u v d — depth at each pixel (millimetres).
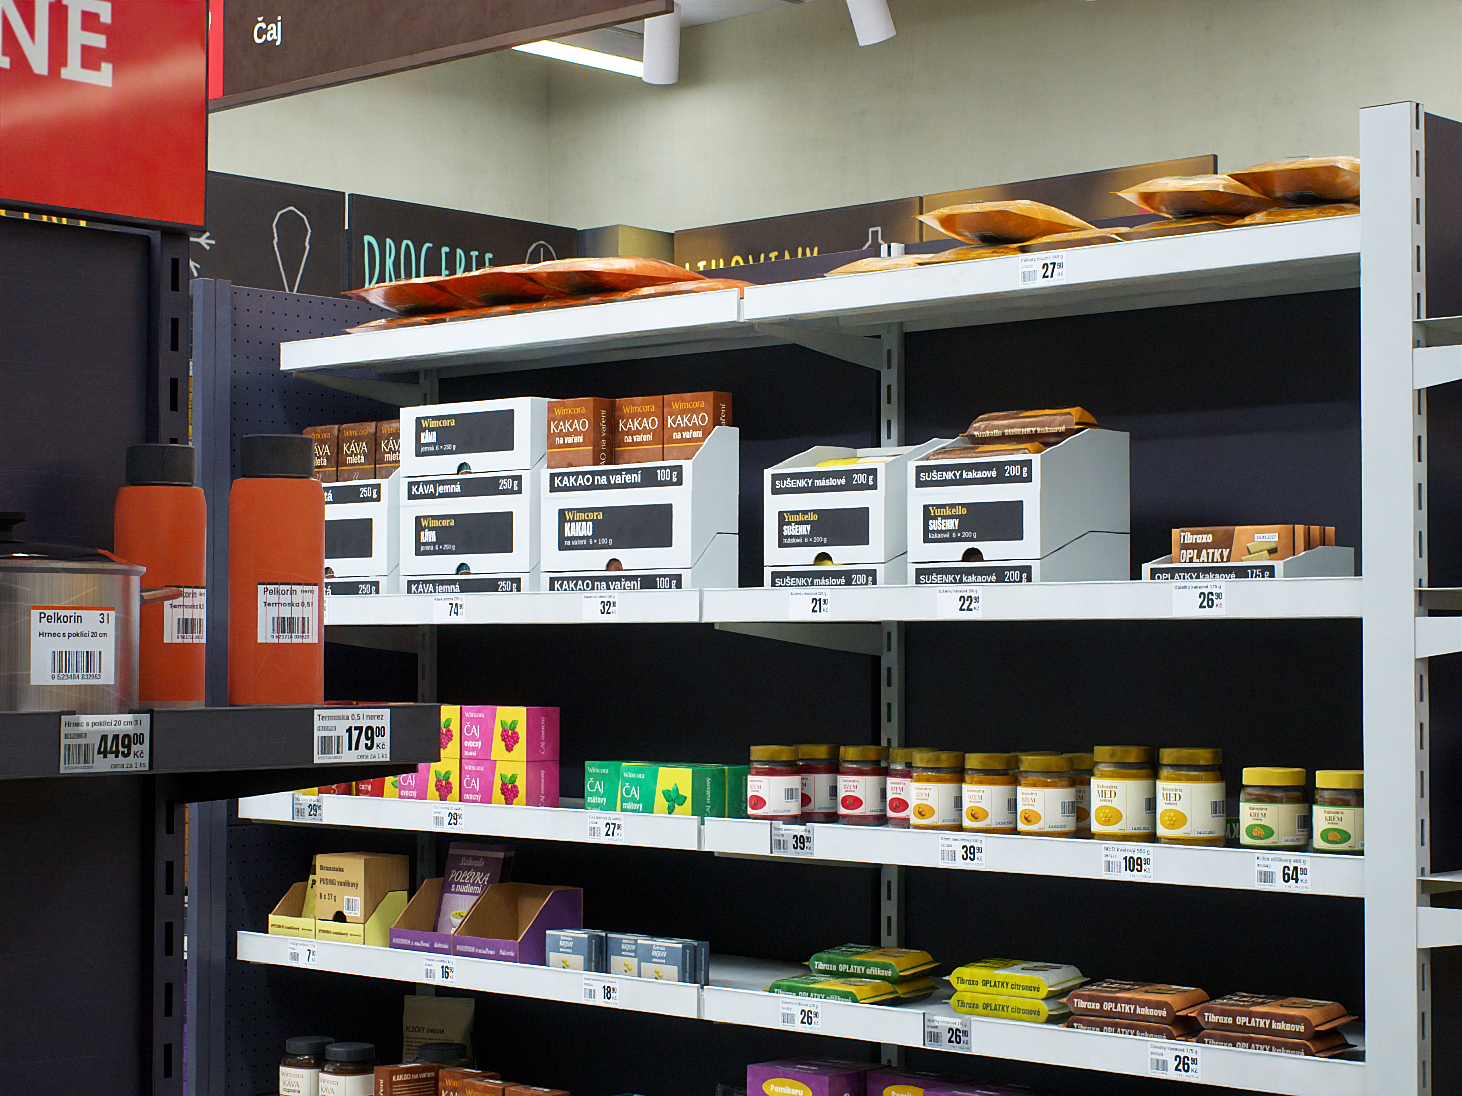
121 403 2239
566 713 4304
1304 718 3402
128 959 2232
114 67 2193
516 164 8025
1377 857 2850
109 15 2191
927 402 3826
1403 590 2839
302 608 2043
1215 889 3483
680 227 7742
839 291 3533
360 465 4189
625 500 3719
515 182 8020
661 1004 3611
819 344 3763
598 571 3758
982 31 7025
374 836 4499
